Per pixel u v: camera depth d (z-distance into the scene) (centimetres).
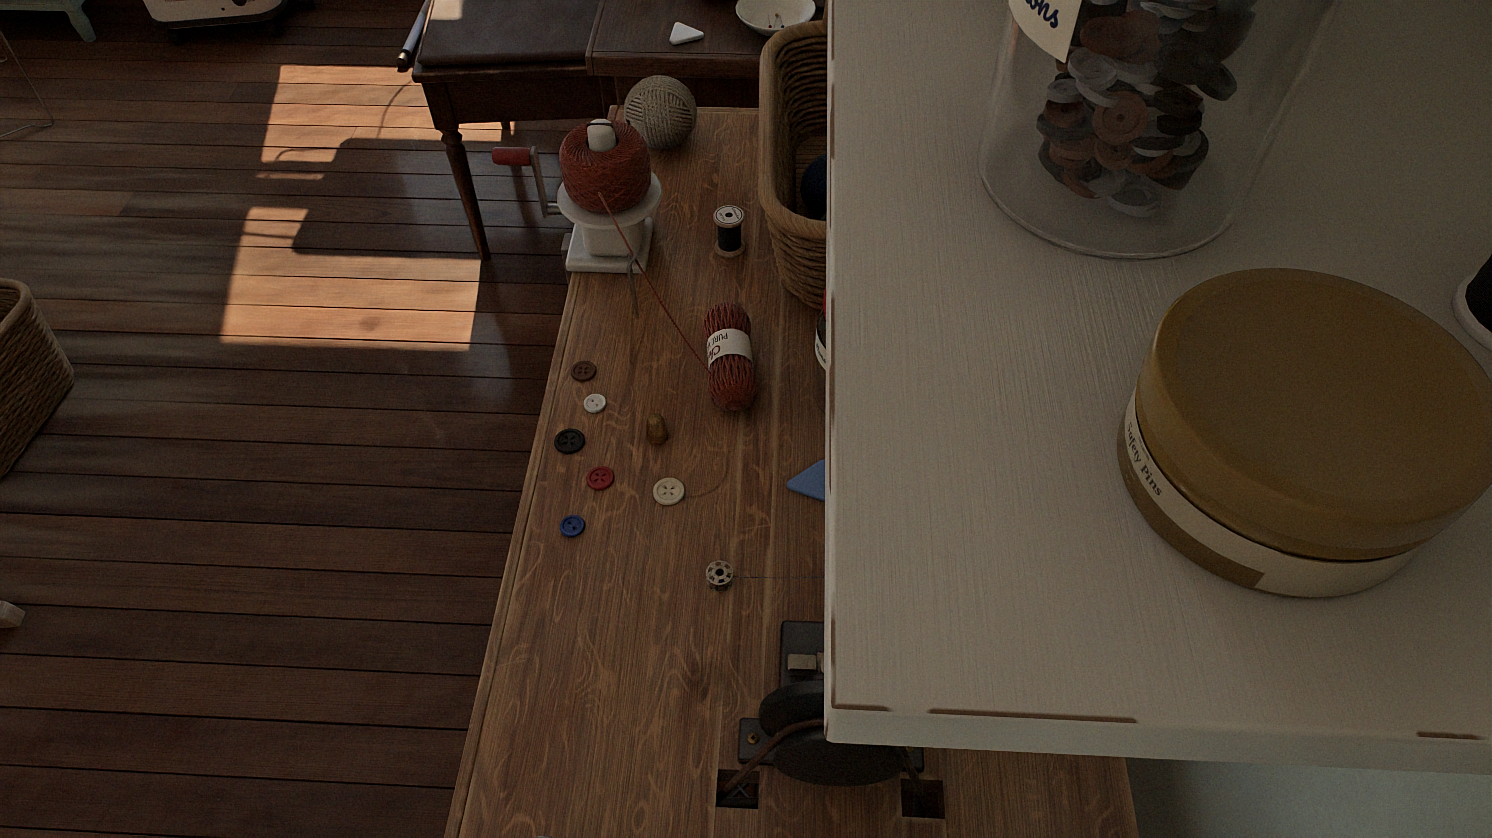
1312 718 20.8
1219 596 22.6
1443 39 36.0
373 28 259.4
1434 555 23.1
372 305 197.6
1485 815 38.4
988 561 23.2
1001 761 65.3
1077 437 25.3
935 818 63.2
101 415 181.4
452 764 141.7
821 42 98.9
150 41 256.7
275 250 207.7
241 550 163.7
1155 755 22.0
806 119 103.2
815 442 81.4
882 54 35.9
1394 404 21.5
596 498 78.4
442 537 164.6
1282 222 30.2
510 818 63.6
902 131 33.2
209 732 145.0
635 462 80.4
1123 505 24.1
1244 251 29.4
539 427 82.7
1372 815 45.7
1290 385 21.9
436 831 136.1
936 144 32.7
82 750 143.6
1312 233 29.9
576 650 70.5
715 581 72.5
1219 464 20.6
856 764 56.6
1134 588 22.7
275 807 138.4
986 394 26.2
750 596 72.9
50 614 157.0
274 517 167.5
